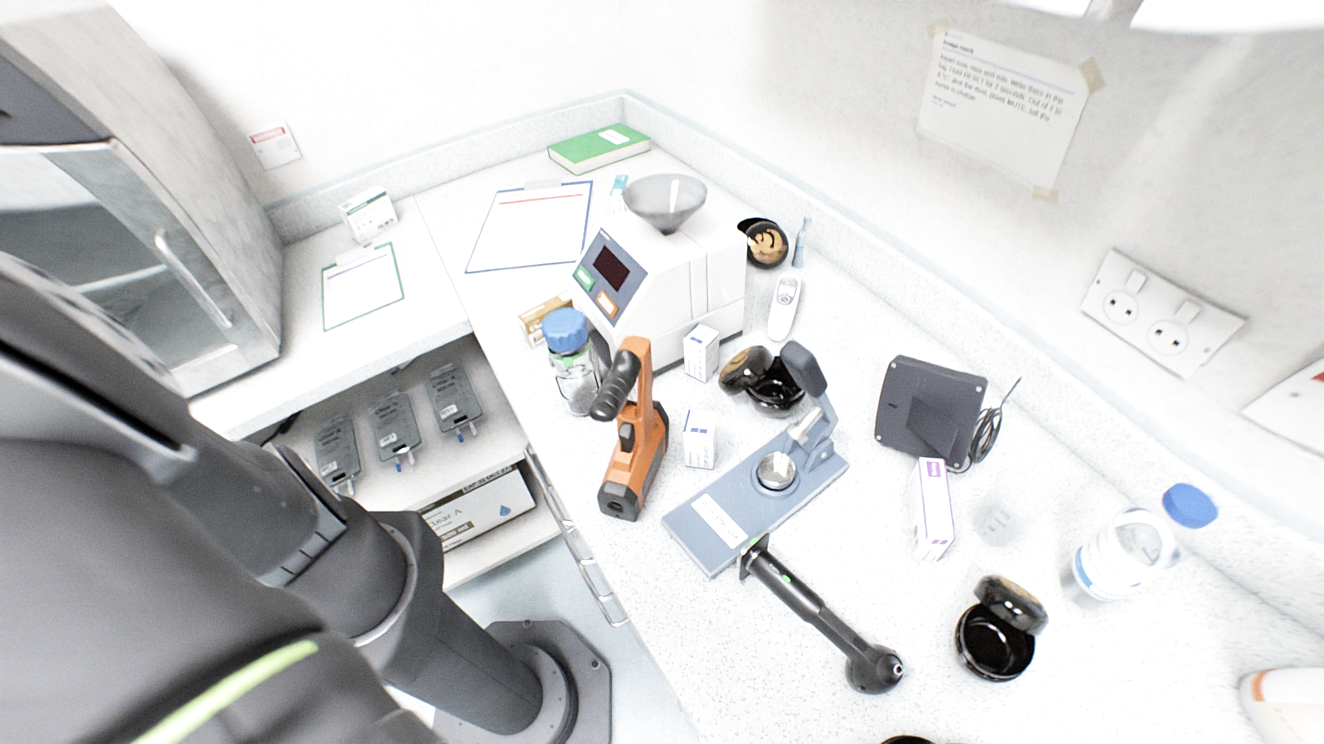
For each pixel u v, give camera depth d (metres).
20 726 0.092
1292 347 0.412
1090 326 0.576
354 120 1.030
